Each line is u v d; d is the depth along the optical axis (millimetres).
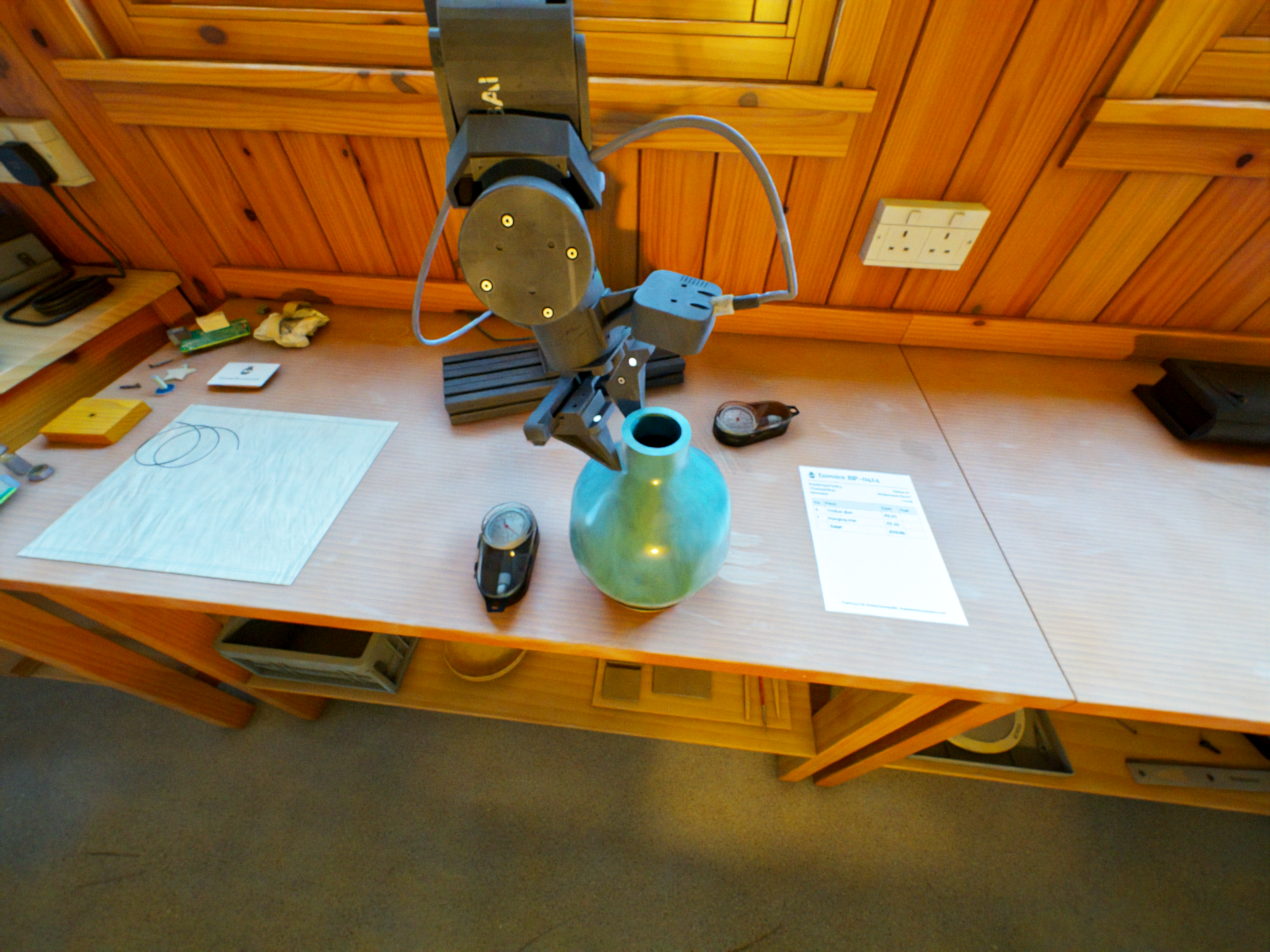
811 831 1036
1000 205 671
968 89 581
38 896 946
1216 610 495
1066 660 457
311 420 673
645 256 781
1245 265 694
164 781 1080
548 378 687
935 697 574
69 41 633
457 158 222
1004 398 734
